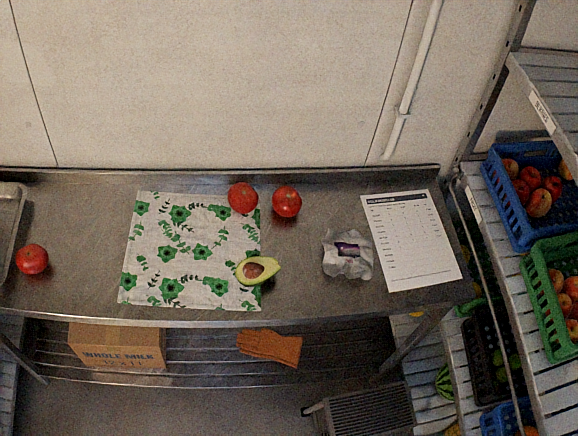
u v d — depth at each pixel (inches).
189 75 41.58
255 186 50.15
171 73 41.35
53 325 62.97
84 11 36.71
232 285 41.37
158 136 46.48
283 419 58.98
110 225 45.69
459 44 40.14
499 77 40.86
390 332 69.59
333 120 45.93
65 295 39.52
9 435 48.25
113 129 45.62
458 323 48.81
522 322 33.72
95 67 40.52
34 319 68.78
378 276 42.17
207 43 39.40
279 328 64.98
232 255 43.76
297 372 64.89
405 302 39.97
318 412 59.71
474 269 54.25
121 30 38.13
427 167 50.26
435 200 48.99
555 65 37.51
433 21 36.96
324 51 40.36
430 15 36.80
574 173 29.03
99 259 42.70
